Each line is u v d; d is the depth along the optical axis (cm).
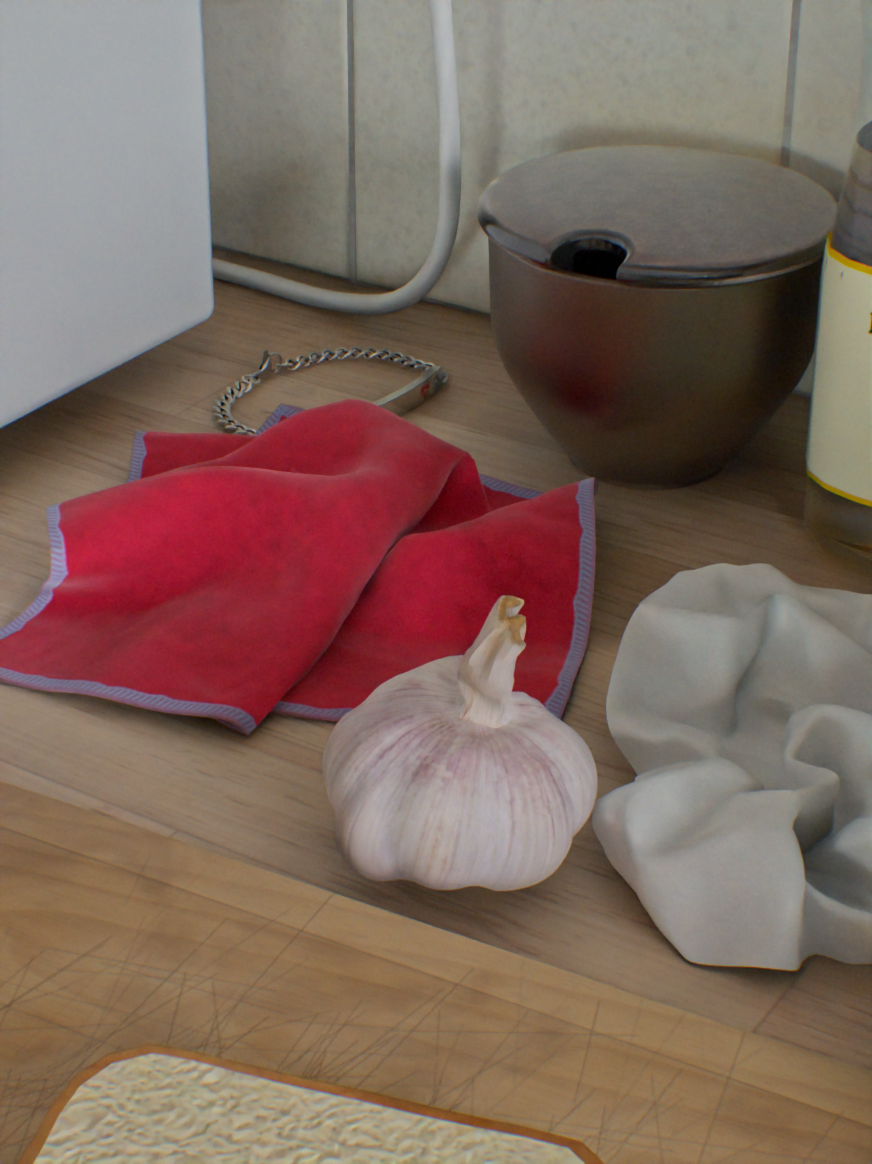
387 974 44.7
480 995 44.2
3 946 45.3
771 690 55.7
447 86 69.2
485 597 59.7
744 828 48.7
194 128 70.7
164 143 69.7
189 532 59.9
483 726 49.2
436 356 75.1
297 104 78.4
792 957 47.4
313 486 59.8
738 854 48.4
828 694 56.0
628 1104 41.6
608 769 54.6
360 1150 38.7
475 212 76.4
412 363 74.0
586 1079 42.2
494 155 75.1
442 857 48.0
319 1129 39.1
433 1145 38.8
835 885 50.3
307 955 45.2
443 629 59.4
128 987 44.3
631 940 49.0
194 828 52.3
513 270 63.8
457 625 59.5
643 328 62.2
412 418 71.1
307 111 78.3
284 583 58.8
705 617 55.6
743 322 62.6
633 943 48.9
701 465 66.3
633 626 55.8
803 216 64.1
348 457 63.7
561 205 64.2
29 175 65.0
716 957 48.1
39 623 59.8
